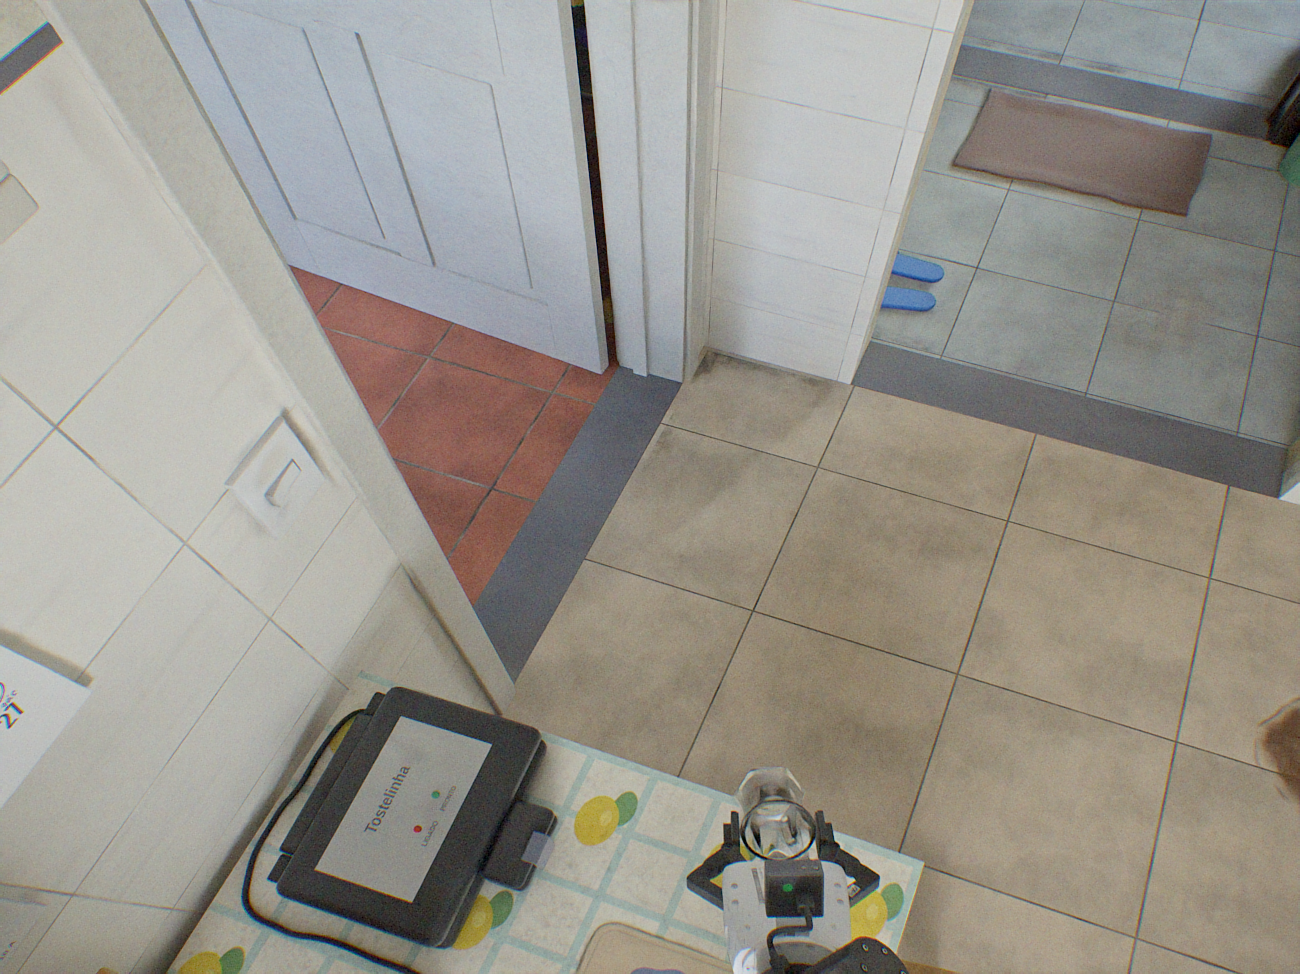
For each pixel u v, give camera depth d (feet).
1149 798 6.194
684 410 7.665
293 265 8.352
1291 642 6.716
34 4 1.775
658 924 3.545
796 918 2.613
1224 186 8.898
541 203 6.247
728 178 6.277
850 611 6.825
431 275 7.563
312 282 8.309
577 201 6.084
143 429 2.438
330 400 3.097
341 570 3.682
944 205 8.773
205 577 2.909
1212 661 6.647
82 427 2.254
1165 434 7.553
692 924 3.545
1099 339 8.021
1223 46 9.883
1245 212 8.737
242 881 3.616
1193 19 10.097
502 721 3.599
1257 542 7.098
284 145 6.897
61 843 2.760
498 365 7.879
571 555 7.030
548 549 7.053
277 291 2.652
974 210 8.743
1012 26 10.035
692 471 7.388
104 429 2.318
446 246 7.158
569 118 5.492
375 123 6.242
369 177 6.837
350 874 3.329
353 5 5.427
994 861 6.005
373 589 3.999
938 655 6.666
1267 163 9.047
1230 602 6.863
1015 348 7.974
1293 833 6.089
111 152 2.045
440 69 5.621
